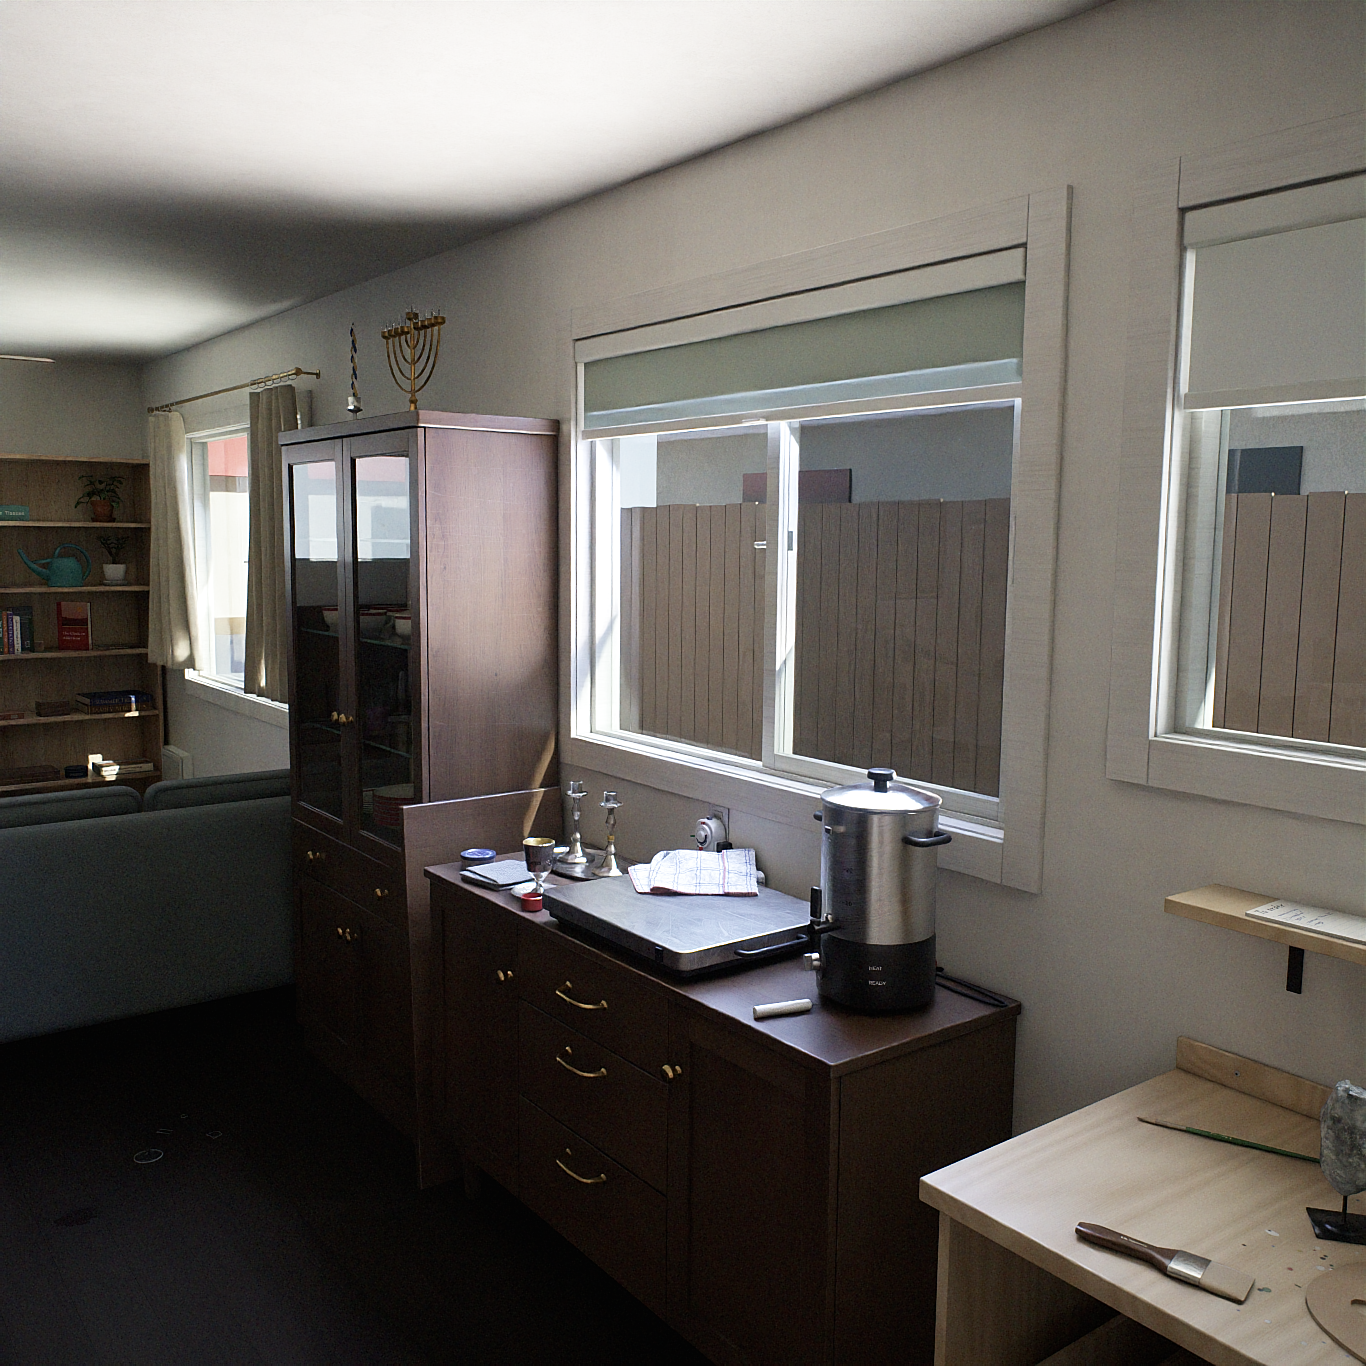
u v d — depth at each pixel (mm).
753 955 2271
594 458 3260
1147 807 1993
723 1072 2163
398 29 2093
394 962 3358
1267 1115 1806
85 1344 2528
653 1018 2307
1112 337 1991
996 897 2244
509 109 2482
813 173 2497
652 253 2934
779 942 2354
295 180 3001
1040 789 2135
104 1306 2652
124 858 3767
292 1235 2927
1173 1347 1811
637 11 2010
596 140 2671
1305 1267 1429
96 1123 3468
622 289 3038
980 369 2216
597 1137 2487
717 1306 2218
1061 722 2112
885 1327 2066
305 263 3930
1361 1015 1747
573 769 3350
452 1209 3046
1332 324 1733
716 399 2800
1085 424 2039
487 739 3231
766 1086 2073
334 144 2718
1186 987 1958
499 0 1974
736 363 2739
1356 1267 1421
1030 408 2103
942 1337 1646
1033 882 2158
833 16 2022
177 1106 3575
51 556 6289
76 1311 2634
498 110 2488
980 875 2250
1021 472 2125
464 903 2885
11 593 6199
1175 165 1871
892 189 2336
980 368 2216
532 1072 2680
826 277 2464
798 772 2721
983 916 2271
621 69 2262
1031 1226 1508
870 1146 2001
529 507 3238
